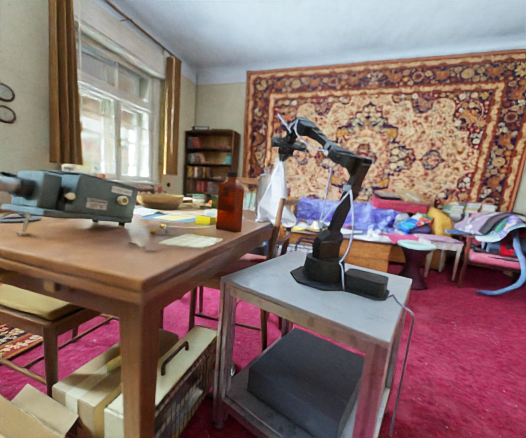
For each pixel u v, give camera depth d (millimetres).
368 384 519
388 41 3216
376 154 3652
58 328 746
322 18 2872
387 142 3596
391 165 3610
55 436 587
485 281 2601
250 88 4122
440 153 3404
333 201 3697
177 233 710
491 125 3192
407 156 3529
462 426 910
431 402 1008
